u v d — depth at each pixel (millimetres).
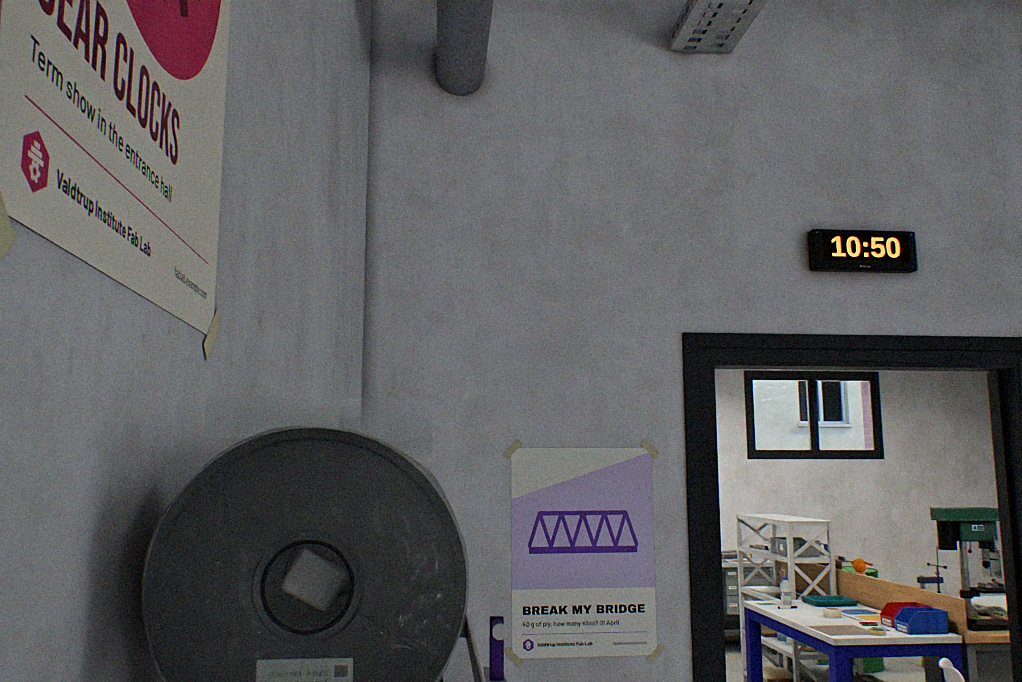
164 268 666
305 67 1363
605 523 2497
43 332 464
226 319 870
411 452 2478
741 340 2614
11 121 424
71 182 495
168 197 673
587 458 2522
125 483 591
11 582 433
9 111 422
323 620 563
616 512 2505
